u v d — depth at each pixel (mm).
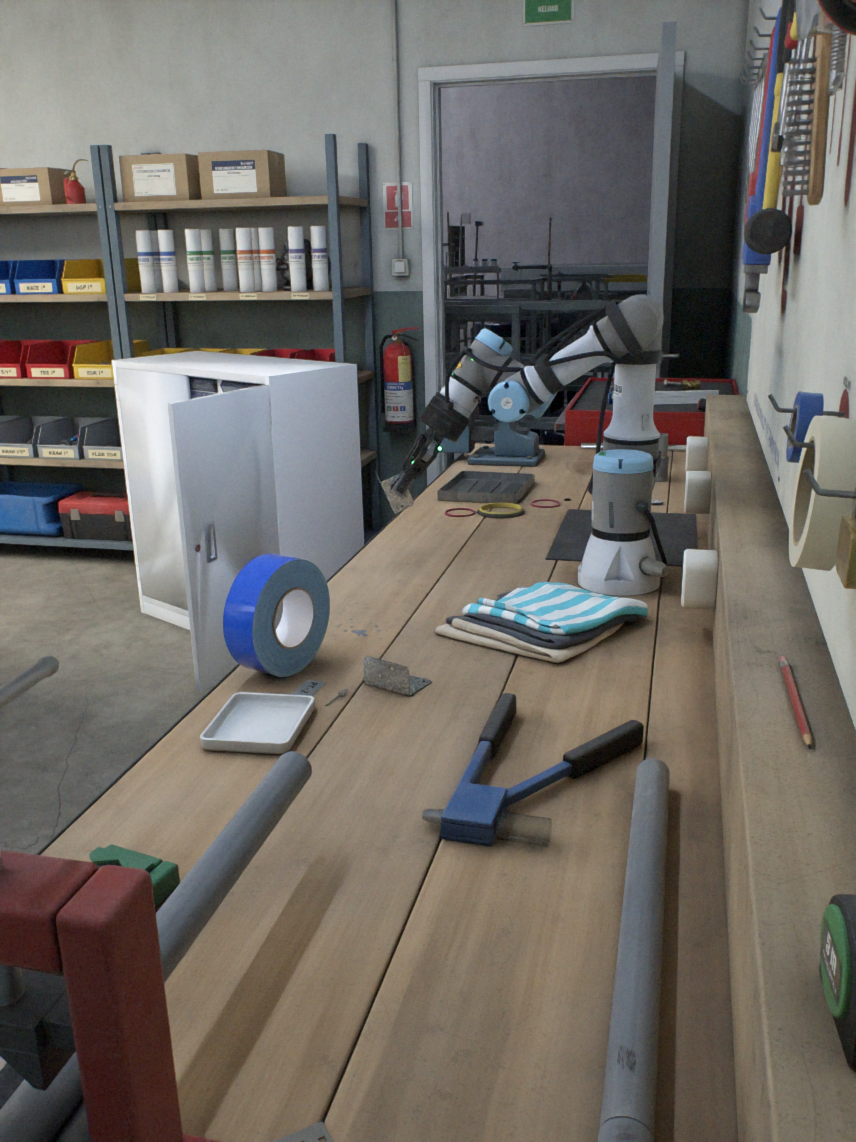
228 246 4261
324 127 4273
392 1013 716
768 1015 516
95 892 469
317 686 1246
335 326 4064
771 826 681
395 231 4335
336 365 3467
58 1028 489
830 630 884
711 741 1092
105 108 4472
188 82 4351
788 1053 492
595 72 3965
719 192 3990
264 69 4260
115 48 4381
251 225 4476
